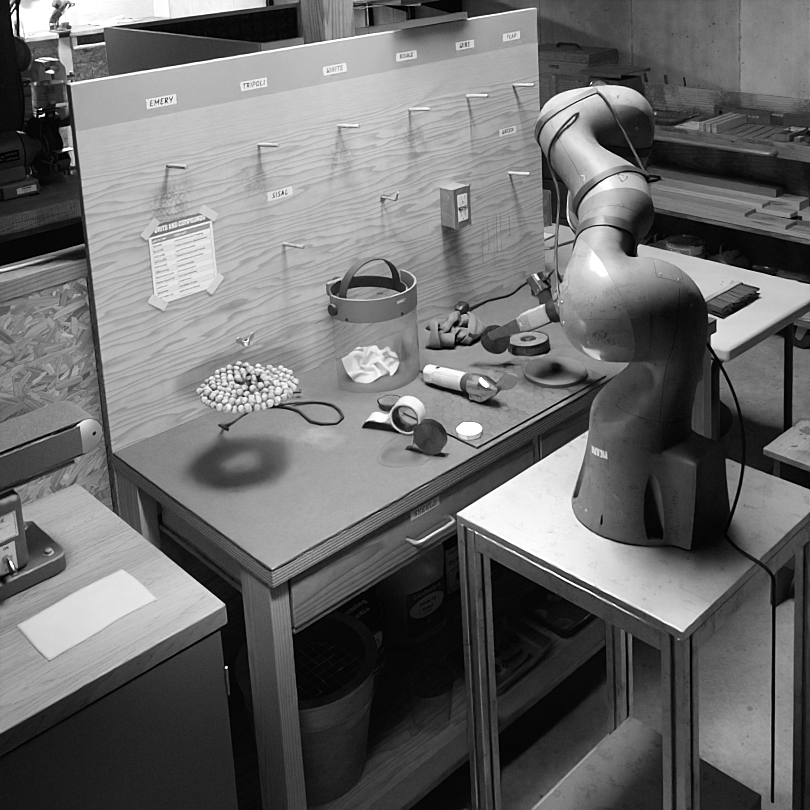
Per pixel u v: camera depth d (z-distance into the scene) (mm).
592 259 1756
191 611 1697
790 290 3050
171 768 1671
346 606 2472
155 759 1649
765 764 2314
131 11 8737
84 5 8451
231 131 2259
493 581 2748
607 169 1882
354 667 2255
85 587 1770
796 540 1757
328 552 1813
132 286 2131
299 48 2362
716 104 4750
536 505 1844
